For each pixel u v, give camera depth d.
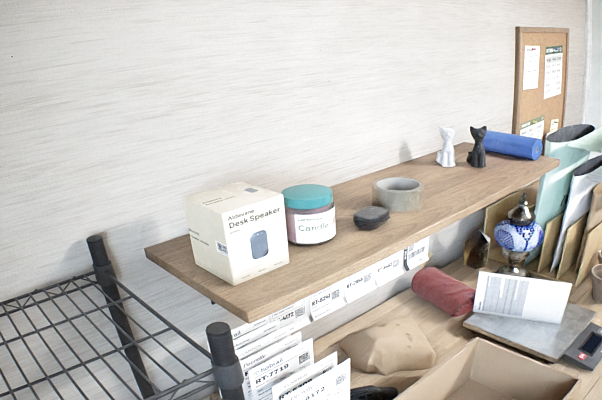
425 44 1.144
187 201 0.702
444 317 1.234
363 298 1.287
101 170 0.739
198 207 0.683
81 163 0.715
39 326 0.740
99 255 0.735
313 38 0.922
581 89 1.929
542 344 1.028
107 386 0.855
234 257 0.674
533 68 1.537
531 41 1.484
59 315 0.758
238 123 0.874
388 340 1.060
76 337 0.789
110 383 0.858
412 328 1.114
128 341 0.812
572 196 1.265
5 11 0.575
